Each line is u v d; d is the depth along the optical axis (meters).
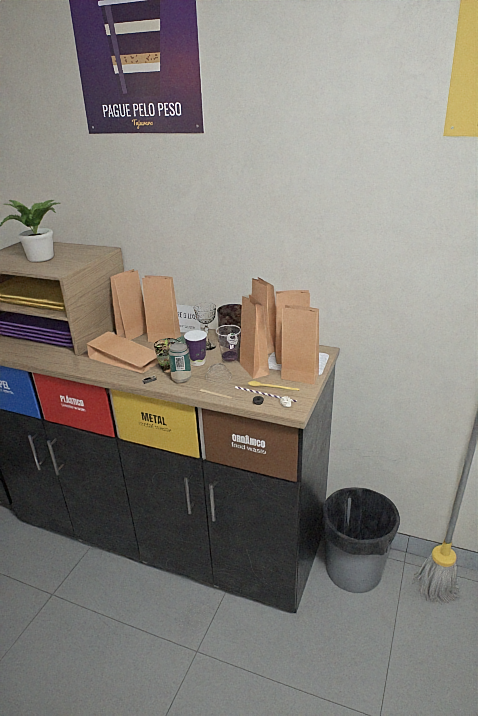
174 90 1.610
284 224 1.692
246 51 1.481
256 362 1.635
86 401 1.781
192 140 1.672
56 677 1.744
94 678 1.740
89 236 2.014
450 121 1.369
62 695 1.690
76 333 1.791
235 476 1.673
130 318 1.899
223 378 1.659
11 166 1.995
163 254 1.925
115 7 1.552
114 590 2.052
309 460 1.674
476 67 1.288
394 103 1.403
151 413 1.686
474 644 1.799
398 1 1.286
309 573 2.094
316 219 1.644
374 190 1.535
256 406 1.513
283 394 1.565
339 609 1.948
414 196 1.500
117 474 1.907
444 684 1.682
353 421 1.962
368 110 1.436
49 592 2.050
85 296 1.805
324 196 1.599
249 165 1.641
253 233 1.749
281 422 1.475
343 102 1.451
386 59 1.359
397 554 2.164
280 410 1.491
